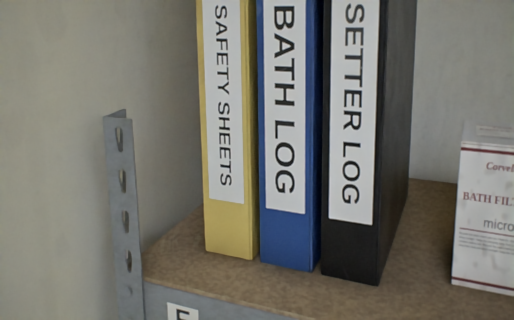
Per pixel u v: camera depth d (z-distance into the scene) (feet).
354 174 1.754
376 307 1.694
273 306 1.714
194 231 2.247
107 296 2.123
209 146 1.970
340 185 1.782
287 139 1.830
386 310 1.677
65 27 1.803
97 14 1.951
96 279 2.051
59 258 1.853
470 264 1.769
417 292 1.769
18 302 1.692
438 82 2.686
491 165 1.677
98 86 1.984
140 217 2.303
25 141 1.674
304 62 1.747
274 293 1.785
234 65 1.858
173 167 2.534
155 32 2.313
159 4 2.327
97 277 2.055
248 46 1.826
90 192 1.983
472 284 1.779
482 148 1.678
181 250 2.090
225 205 1.995
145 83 2.269
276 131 1.842
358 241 1.798
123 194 1.853
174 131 2.520
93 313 2.048
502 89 2.569
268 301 1.741
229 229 2.010
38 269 1.763
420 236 2.149
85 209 1.963
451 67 2.645
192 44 2.624
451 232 2.176
